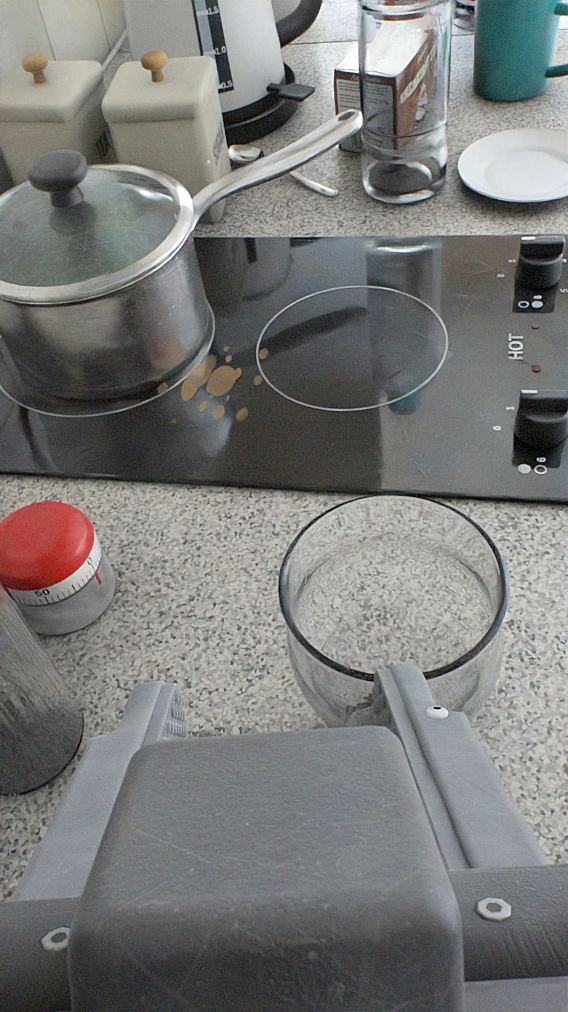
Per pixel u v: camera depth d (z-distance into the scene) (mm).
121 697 482
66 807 152
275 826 79
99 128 784
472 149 796
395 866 72
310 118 899
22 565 474
